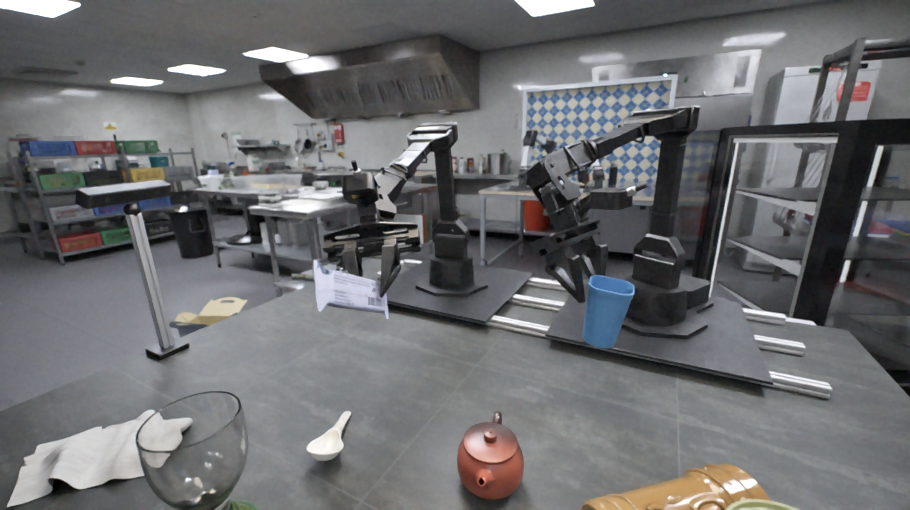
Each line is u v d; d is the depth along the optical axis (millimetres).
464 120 5545
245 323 967
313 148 7074
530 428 590
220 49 4719
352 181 551
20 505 483
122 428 587
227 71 6088
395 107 5805
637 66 3679
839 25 3567
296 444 570
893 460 515
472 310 944
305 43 4550
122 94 7503
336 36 4292
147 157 7989
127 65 5474
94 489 503
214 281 4003
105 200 695
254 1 3202
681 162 776
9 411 660
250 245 4199
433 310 952
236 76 6533
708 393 659
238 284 3897
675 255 801
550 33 4392
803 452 532
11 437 599
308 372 751
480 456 459
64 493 498
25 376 2385
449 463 529
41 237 5027
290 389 700
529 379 711
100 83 6863
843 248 1258
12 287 3982
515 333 882
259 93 7368
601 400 648
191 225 4738
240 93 7618
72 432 606
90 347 2718
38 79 6340
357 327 930
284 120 7239
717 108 3466
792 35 3731
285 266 4443
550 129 4076
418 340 862
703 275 1972
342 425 584
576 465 521
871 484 481
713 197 1889
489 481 443
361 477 511
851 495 467
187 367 779
